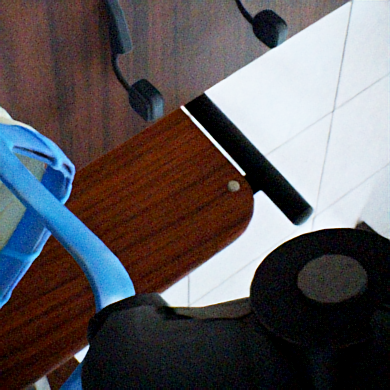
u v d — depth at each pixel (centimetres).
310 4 74.8
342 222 327.3
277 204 76.1
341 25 241.6
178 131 78.8
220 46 70.2
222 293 297.7
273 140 256.0
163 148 77.9
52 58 59.0
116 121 67.6
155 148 77.8
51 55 58.8
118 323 6.9
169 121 79.3
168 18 64.1
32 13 55.5
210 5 66.3
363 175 313.3
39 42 57.4
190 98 71.9
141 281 71.6
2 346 68.3
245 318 6.7
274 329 6.5
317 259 6.9
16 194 35.9
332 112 269.0
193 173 76.8
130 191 75.6
